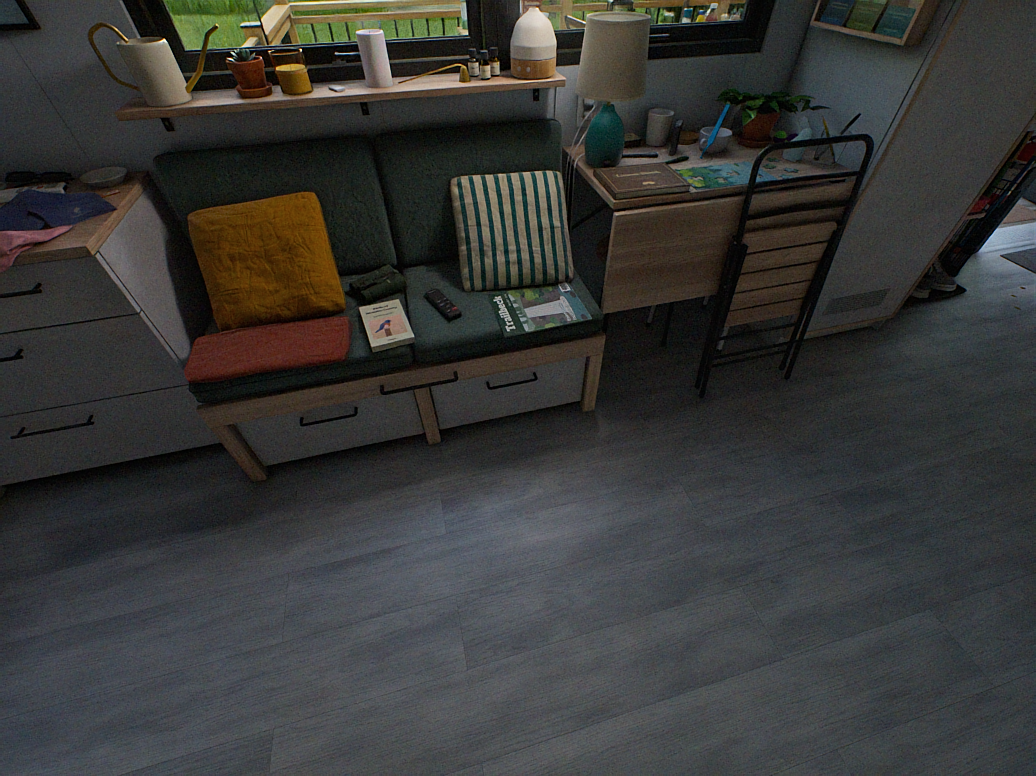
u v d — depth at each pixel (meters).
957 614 1.201
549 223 1.430
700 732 1.031
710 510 1.417
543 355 1.434
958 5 1.110
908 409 1.702
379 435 1.525
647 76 1.481
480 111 1.425
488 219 1.401
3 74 1.101
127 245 1.147
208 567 1.303
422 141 1.369
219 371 1.185
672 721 1.045
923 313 2.114
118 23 1.092
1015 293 2.221
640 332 2.031
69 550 1.341
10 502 1.454
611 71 1.199
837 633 1.171
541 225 1.425
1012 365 1.865
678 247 1.387
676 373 1.846
